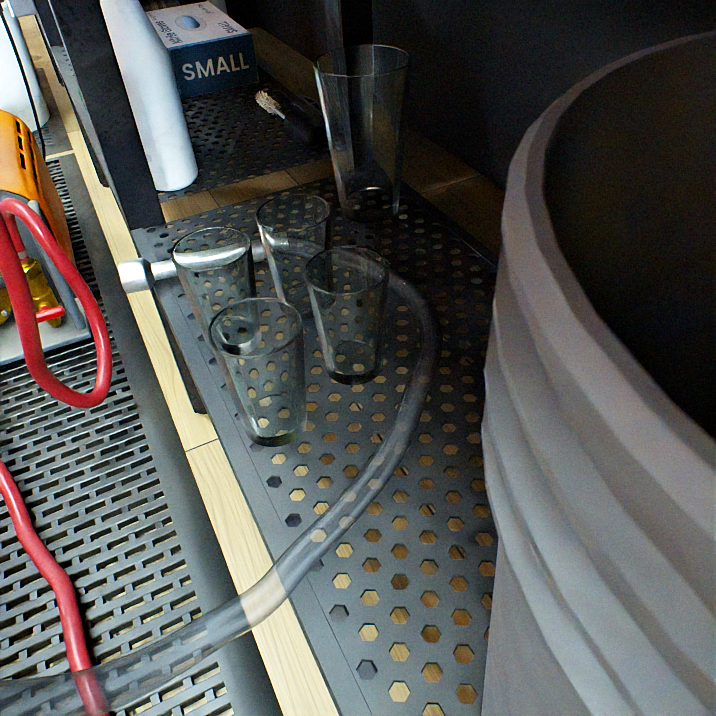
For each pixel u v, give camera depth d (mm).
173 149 666
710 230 208
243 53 918
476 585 338
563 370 81
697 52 165
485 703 256
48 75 1994
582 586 97
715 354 247
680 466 65
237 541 702
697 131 181
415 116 1486
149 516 734
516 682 171
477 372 459
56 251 758
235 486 759
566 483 90
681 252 211
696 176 192
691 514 63
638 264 206
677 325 234
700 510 63
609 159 166
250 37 908
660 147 179
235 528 715
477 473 392
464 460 400
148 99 625
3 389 894
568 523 105
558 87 1033
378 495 384
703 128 182
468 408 433
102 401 785
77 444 809
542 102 1079
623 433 71
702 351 245
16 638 629
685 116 176
